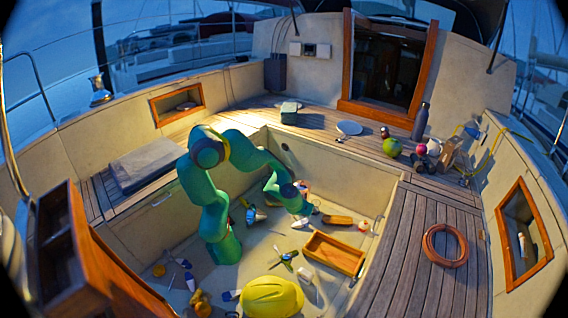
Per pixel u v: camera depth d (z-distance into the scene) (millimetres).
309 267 912
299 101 1798
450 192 765
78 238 175
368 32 2518
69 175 701
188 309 668
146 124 1103
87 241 205
